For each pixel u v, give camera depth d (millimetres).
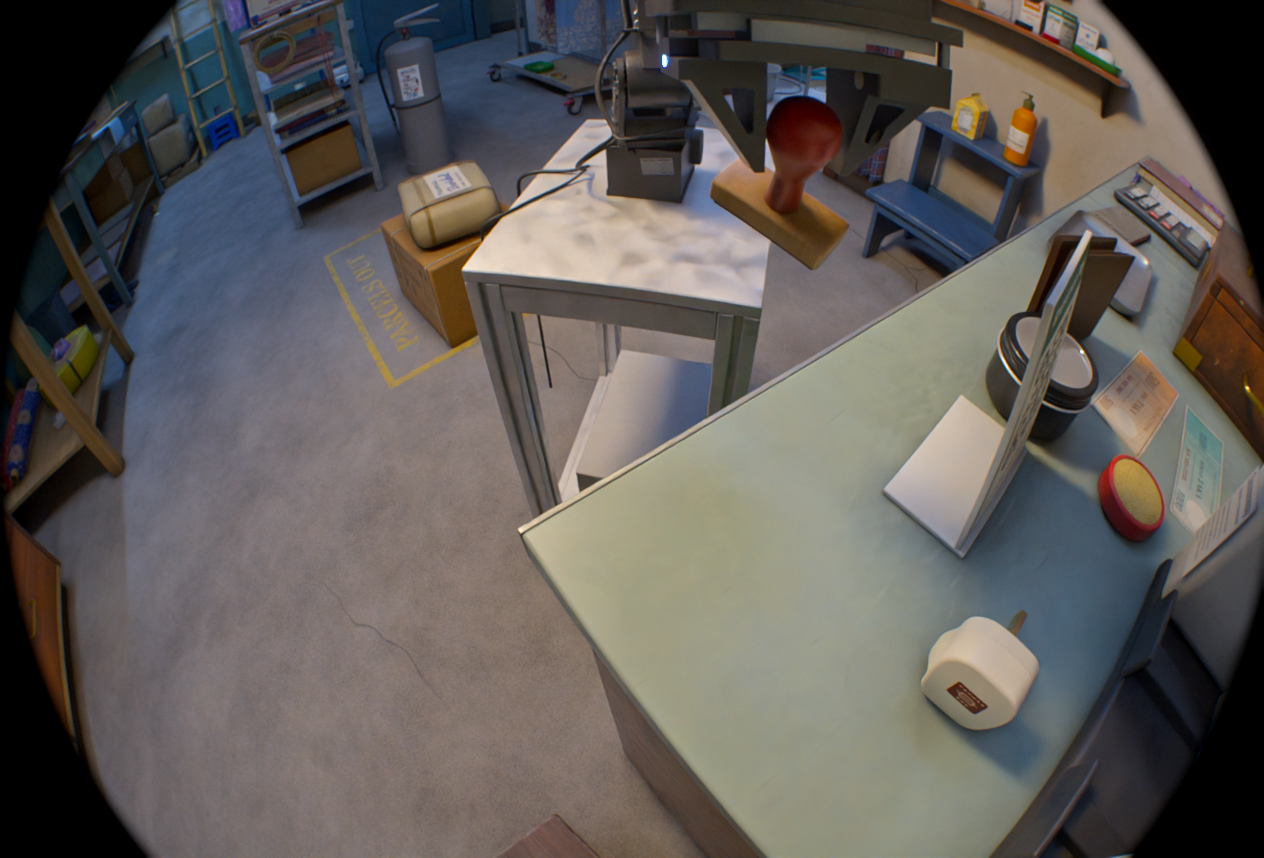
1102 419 330
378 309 1599
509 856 575
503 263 557
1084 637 235
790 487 303
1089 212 533
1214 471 294
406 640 1002
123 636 930
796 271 1664
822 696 235
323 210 2061
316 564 1094
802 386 347
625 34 498
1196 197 692
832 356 363
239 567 1078
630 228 590
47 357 1301
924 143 1467
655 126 561
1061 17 843
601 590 270
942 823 190
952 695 204
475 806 816
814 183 2039
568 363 1431
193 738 816
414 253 1321
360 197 2093
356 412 1351
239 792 766
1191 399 345
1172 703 173
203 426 1340
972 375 354
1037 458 310
